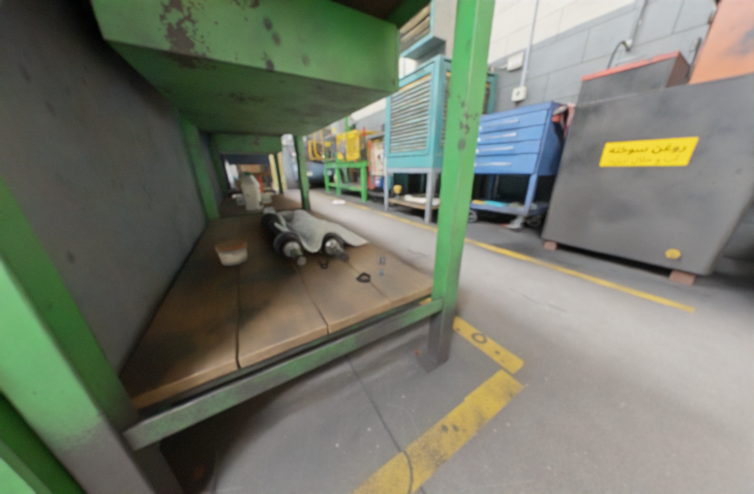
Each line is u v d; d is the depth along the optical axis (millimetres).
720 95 795
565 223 1257
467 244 1471
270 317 439
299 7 409
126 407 267
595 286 942
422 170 1969
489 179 2290
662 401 483
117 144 494
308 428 443
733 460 386
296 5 406
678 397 491
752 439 415
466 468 381
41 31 343
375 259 708
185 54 353
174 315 449
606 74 1025
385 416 462
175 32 341
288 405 486
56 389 209
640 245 1027
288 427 445
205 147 1916
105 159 437
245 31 381
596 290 912
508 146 1579
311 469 382
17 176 259
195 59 369
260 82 471
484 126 1658
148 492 281
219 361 340
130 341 396
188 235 878
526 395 500
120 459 254
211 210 1295
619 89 1000
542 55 1732
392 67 531
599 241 1147
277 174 2528
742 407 469
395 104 2139
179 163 972
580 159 1152
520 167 1536
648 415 457
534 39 1757
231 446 416
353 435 430
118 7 307
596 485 358
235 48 380
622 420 449
